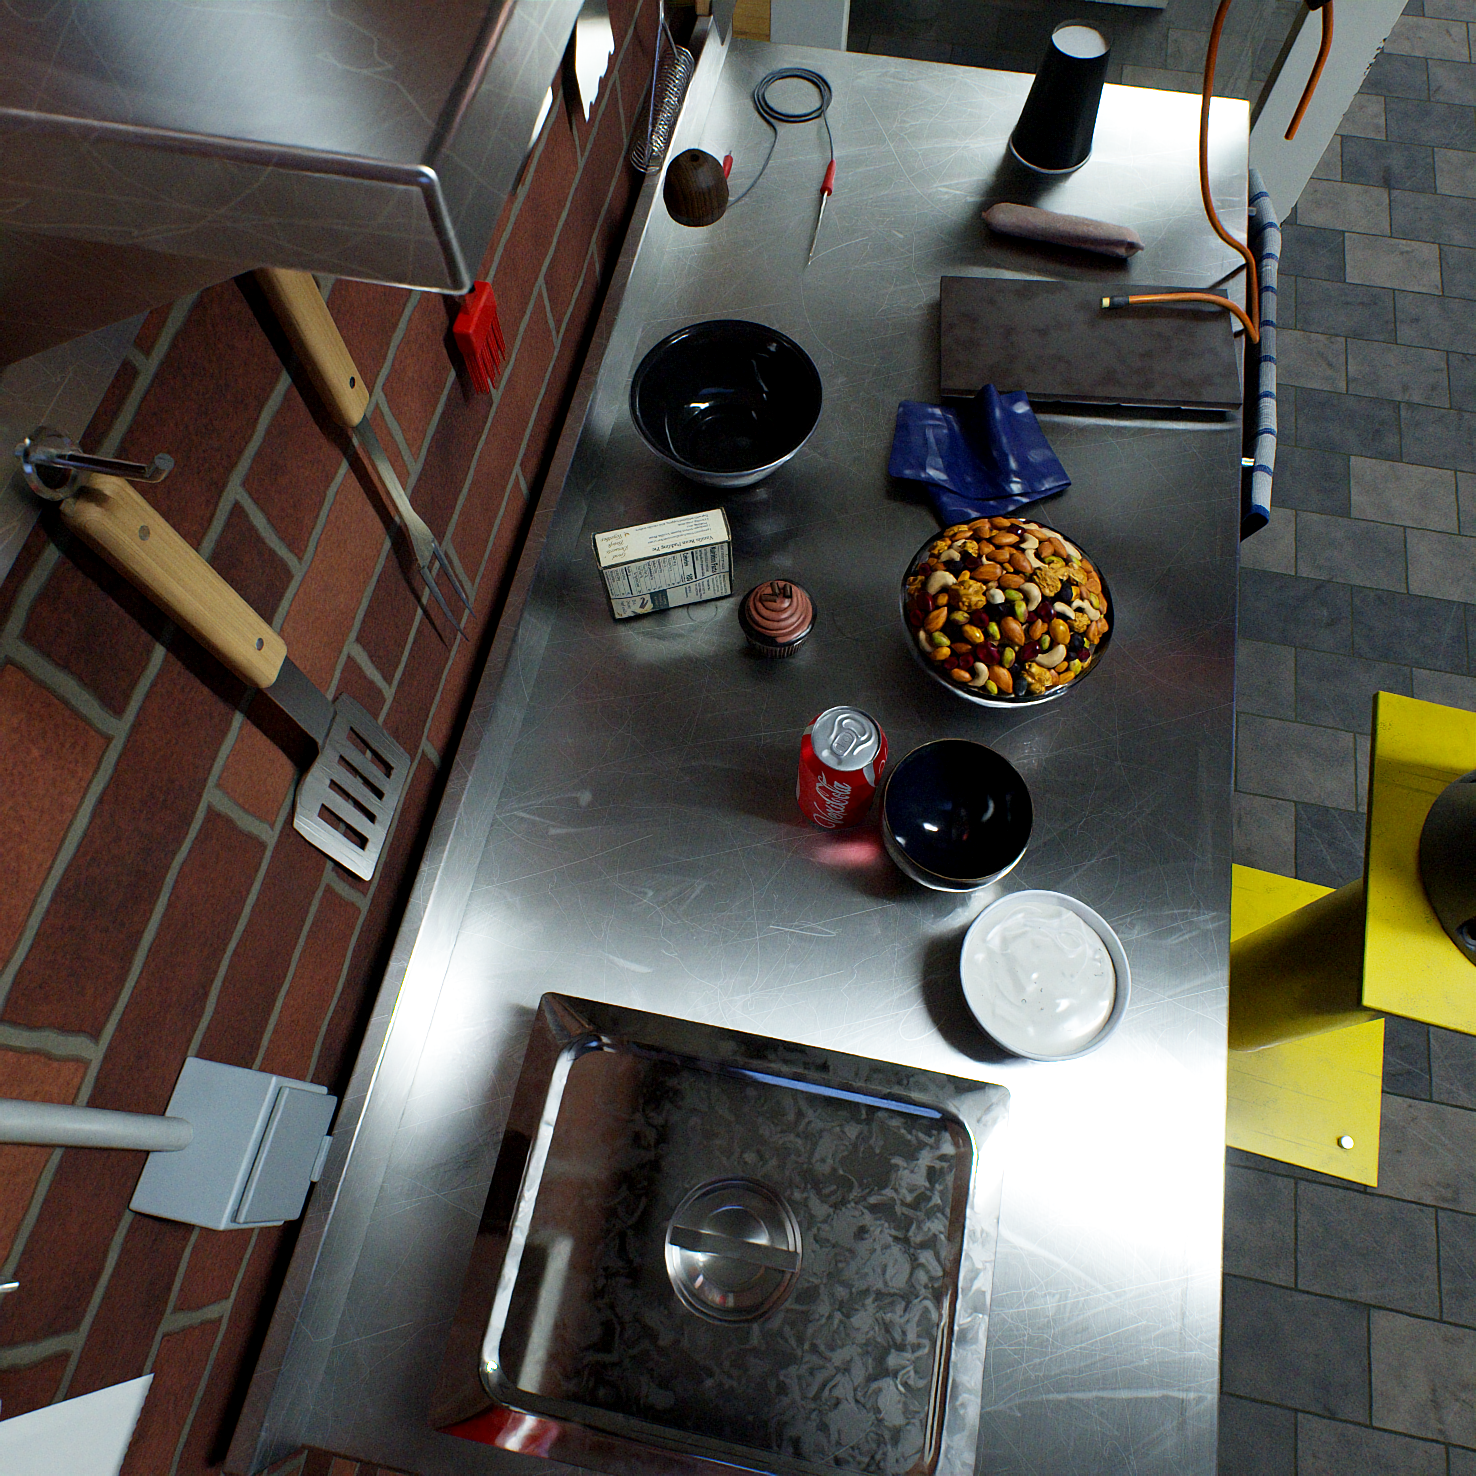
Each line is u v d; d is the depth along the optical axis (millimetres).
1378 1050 1630
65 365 374
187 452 457
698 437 994
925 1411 640
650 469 987
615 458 992
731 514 966
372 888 736
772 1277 679
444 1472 685
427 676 766
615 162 991
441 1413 641
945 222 1103
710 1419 640
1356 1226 1548
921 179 1127
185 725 490
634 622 924
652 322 1055
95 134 164
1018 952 766
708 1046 722
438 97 164
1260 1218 1553
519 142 188
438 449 713
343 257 176
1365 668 1895
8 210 182
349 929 711
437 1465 687
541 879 836
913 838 833
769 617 861
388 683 702
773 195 1120
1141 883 830
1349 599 1949
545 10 189
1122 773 865
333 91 165
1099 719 884
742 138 1154
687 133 1088
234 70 167
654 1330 658
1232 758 869
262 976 605
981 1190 685
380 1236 739
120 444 416
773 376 974
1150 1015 791
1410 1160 1581
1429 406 2116
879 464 986
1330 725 1853
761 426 1001
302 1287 656
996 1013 750
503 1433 637
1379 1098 1604
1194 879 830
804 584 937
